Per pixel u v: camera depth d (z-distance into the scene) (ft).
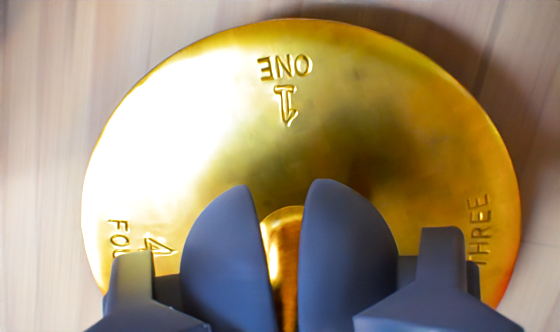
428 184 0.502
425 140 0.492
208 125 0.495
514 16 0.513
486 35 0.518
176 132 0.499
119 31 0.532
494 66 0.526
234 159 0.501
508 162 0.500
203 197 0.513
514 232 0.518
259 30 0.476
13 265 0.609
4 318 0.629
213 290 0.376
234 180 0.507
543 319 0.600
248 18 0.523
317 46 0.475
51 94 0.552
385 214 0.510
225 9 0.522
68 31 0.534
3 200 0.587
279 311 0.430
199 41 0.482
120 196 0.520
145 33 0.531
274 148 0.497
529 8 0.510
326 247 0.373
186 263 0.402
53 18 0.531
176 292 0.406
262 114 0.490
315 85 0.482
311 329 0.362
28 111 0.558
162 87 0.491
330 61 0.477
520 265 0.583
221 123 0.494
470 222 0.513
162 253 0.534
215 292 0.375
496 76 0.529
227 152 0.500
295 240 0.489
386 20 0.518
